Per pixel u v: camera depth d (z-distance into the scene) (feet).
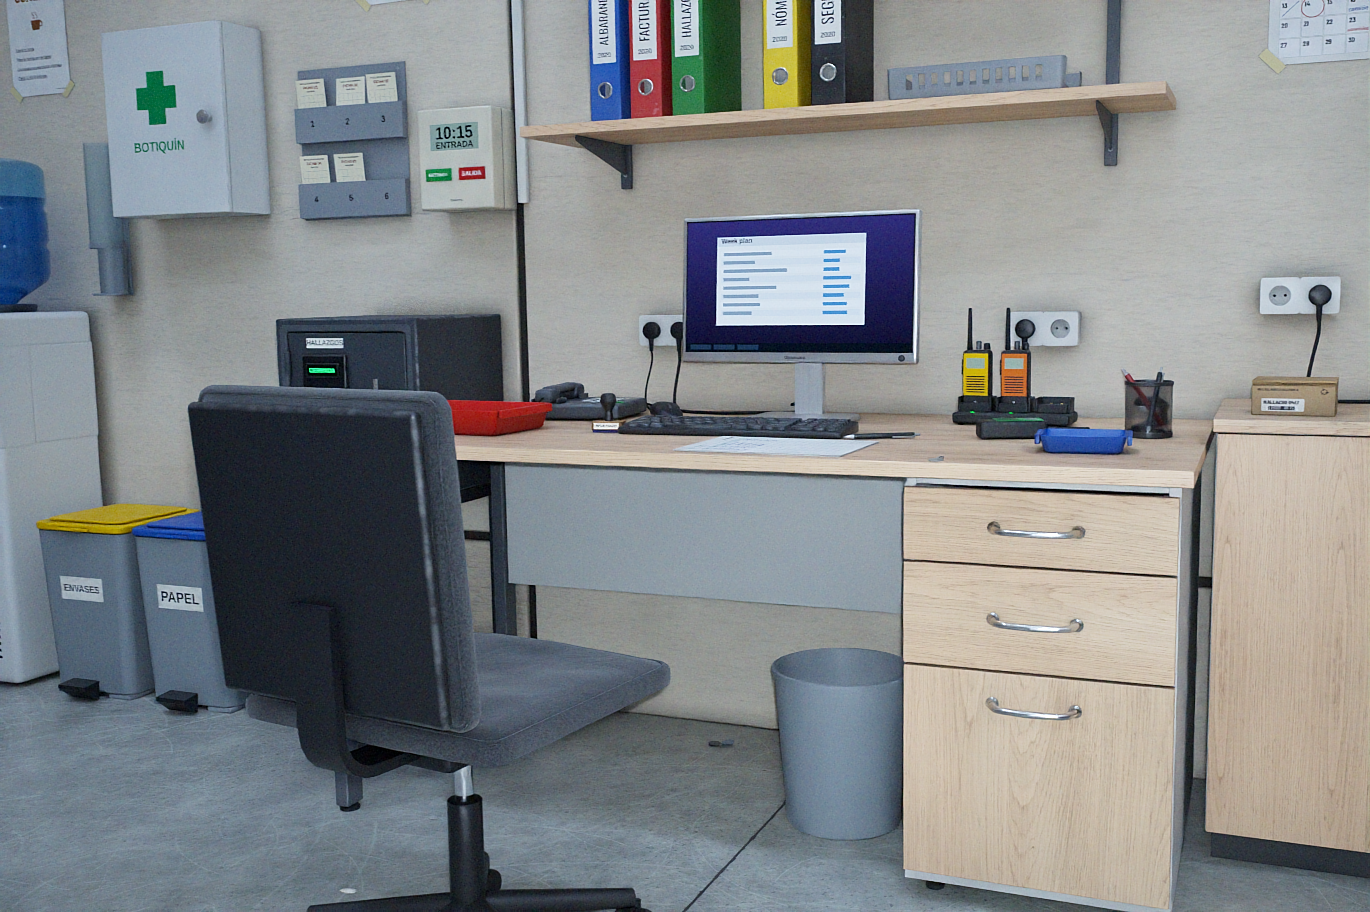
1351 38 8.290
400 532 5.405
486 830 8.519
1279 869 7.770
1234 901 7.380
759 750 9.899
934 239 9.422
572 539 10.335
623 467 10.093
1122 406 9.071
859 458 7.151
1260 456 7.435
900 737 8.302
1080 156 8.984
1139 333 8.974
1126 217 8.919
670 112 9.304
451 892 6.660
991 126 9.182
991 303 9.324
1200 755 9.147
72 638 11.530
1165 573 6.723
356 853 8.206
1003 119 9.009
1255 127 8.559
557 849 8.211
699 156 10.019
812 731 8.189
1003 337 9.320
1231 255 8.701
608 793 9.107
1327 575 7.377
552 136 9.541
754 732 10.301
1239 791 7.690
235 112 11.150
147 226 12.121
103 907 7.544
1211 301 8.780
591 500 10.231
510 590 10.639
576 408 9.431
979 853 7.267
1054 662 6.988
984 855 7.257
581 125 9.351
